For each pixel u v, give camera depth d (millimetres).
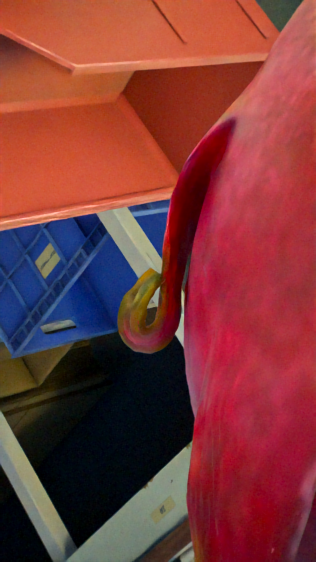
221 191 116
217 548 105
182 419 3015
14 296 2271
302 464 98
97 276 2521
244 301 107
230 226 112
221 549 105
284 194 105
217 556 105
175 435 3044
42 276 2194
